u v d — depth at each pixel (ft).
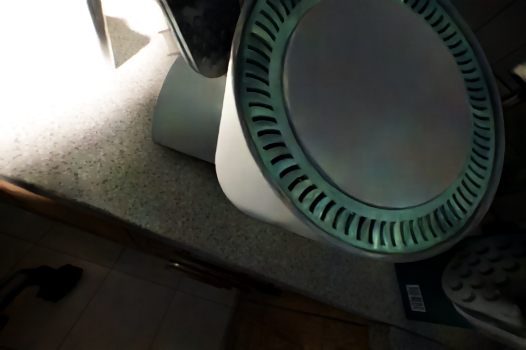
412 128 0.198
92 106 0.760
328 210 0.167
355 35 0.194
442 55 0.224
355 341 1.155
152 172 0.751
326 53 0.182
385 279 1.044
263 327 2.034
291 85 0.169
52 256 2.589
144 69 0.950
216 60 0.245
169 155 0.812
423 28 0.221
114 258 2.859
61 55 0.796
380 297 0.975
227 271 1.044
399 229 0.183
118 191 0.672
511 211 2.138
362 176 0.176
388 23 0.208
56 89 0.729
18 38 0.750
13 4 0.801
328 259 0.937
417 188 0.190
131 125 0.796
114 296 2.682
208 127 0.632
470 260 0.168
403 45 0.210
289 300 1.858
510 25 1.404
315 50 0.180
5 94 0.651
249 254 0.778
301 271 0.846
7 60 0.699
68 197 0.607
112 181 0.678
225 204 0.826
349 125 0.179
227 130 0.205
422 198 0.190
